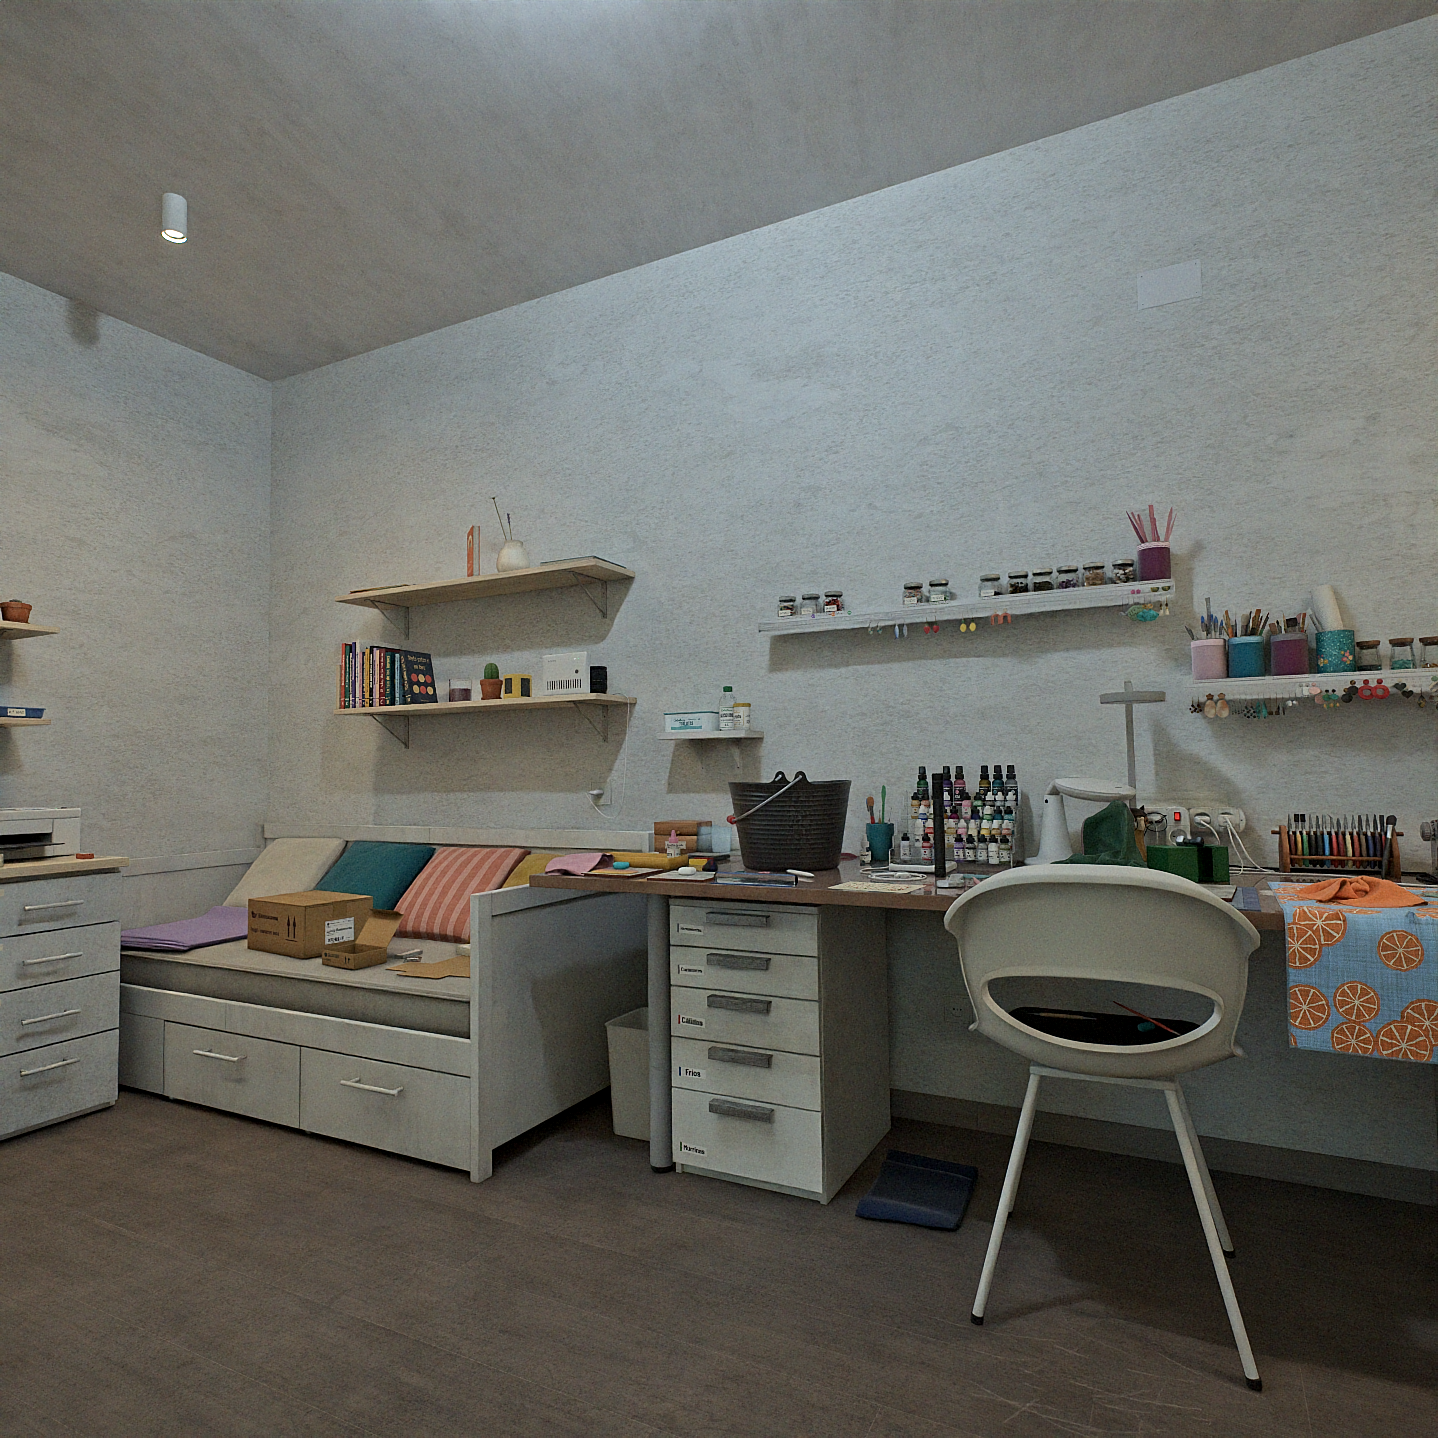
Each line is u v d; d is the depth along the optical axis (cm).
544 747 329.3
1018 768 252.9
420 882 321.1
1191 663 234.2
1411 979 148.6
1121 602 233.3
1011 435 257.5
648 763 308.6
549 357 335.7
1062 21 216.5
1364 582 217.9
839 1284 178.4
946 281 268.0
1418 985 148.2
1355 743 217.4
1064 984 245.1
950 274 267.5
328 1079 250.7
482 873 314.9
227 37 217.5
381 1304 174.0
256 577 398.0
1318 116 226.2
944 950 260.2
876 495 275.2
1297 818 214.9
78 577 334.2
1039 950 163.1
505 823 336.2
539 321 338.5
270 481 405.9
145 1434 140.5
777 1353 157.6
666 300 313.0
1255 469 229.4
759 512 293.2
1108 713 242.8
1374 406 218.4
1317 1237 193.3
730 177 271.8
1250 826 226.7
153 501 359.6
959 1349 158.0
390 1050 240.4
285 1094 258.5
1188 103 239.9
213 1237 200.2
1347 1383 147.9
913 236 273.2
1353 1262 183.5
